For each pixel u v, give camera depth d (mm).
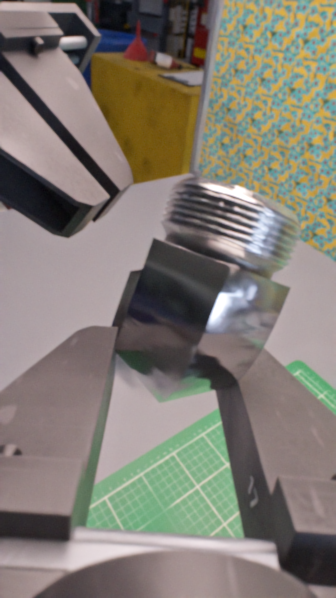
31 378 115
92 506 440
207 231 100
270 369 134
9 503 71
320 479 84
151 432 520
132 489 459
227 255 102
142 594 52
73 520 74
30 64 159
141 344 115
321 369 638
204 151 1140
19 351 603
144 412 543
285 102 872
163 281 105
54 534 72
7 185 153
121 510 440
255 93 930
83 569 58
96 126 168
